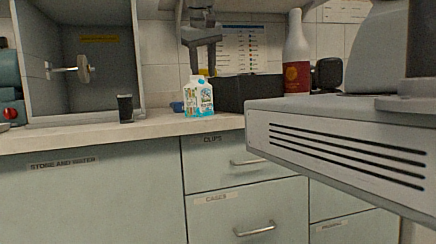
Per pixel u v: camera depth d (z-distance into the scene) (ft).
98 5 2.498
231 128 2.076
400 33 0.901
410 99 0.510
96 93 3.322
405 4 0.923
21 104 2.349
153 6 3.683
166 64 3.836
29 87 2.129
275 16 4.263
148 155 2.033
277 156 1.008
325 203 2.623
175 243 2.188
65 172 1.870
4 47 3.149
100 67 3.300
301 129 0.861
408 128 0.545
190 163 2.144
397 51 0.914
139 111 2.319
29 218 1.835
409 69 0.561
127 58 3.383
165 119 2.208
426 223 0.536
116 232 2.030
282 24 4.318
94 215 1.965
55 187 1.862
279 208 2.462
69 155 1.864
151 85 3.803
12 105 2.329
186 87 2.240
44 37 2.582
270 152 1.052
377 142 0.613
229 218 2.314
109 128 1.842
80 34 3.189
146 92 3.793
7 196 1.779
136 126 1.863
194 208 2.202
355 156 0.675
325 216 2.643
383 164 0.605
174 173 2.114
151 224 2.106
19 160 1.775
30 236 1.851
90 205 1.948
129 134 1.846
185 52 3.893
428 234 3.142
